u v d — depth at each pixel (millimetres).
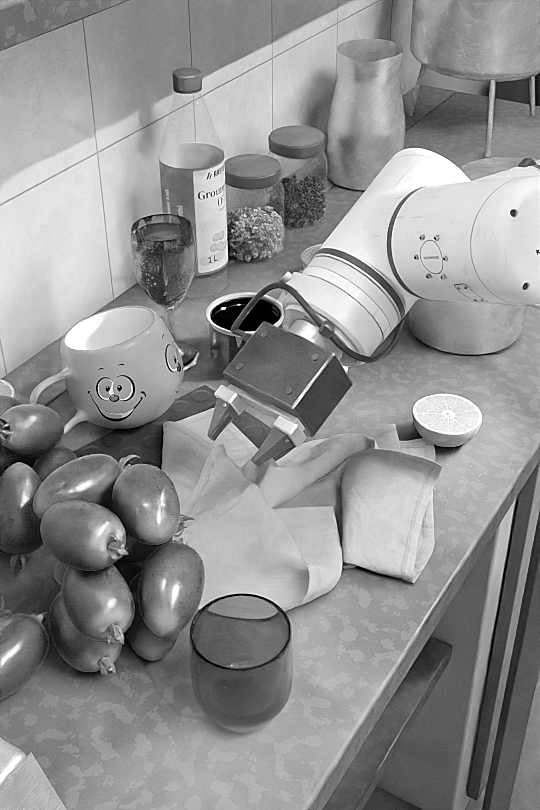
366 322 916
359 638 886
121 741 805
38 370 1219
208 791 769
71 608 804
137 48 1238
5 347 1195
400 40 1868
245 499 983
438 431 1066
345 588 933
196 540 962
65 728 815
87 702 835
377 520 968
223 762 789
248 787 771
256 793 767
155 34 1259
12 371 1218
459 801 1586
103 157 1244
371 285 914
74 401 1089
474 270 812
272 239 1483
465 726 1447
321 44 1622
